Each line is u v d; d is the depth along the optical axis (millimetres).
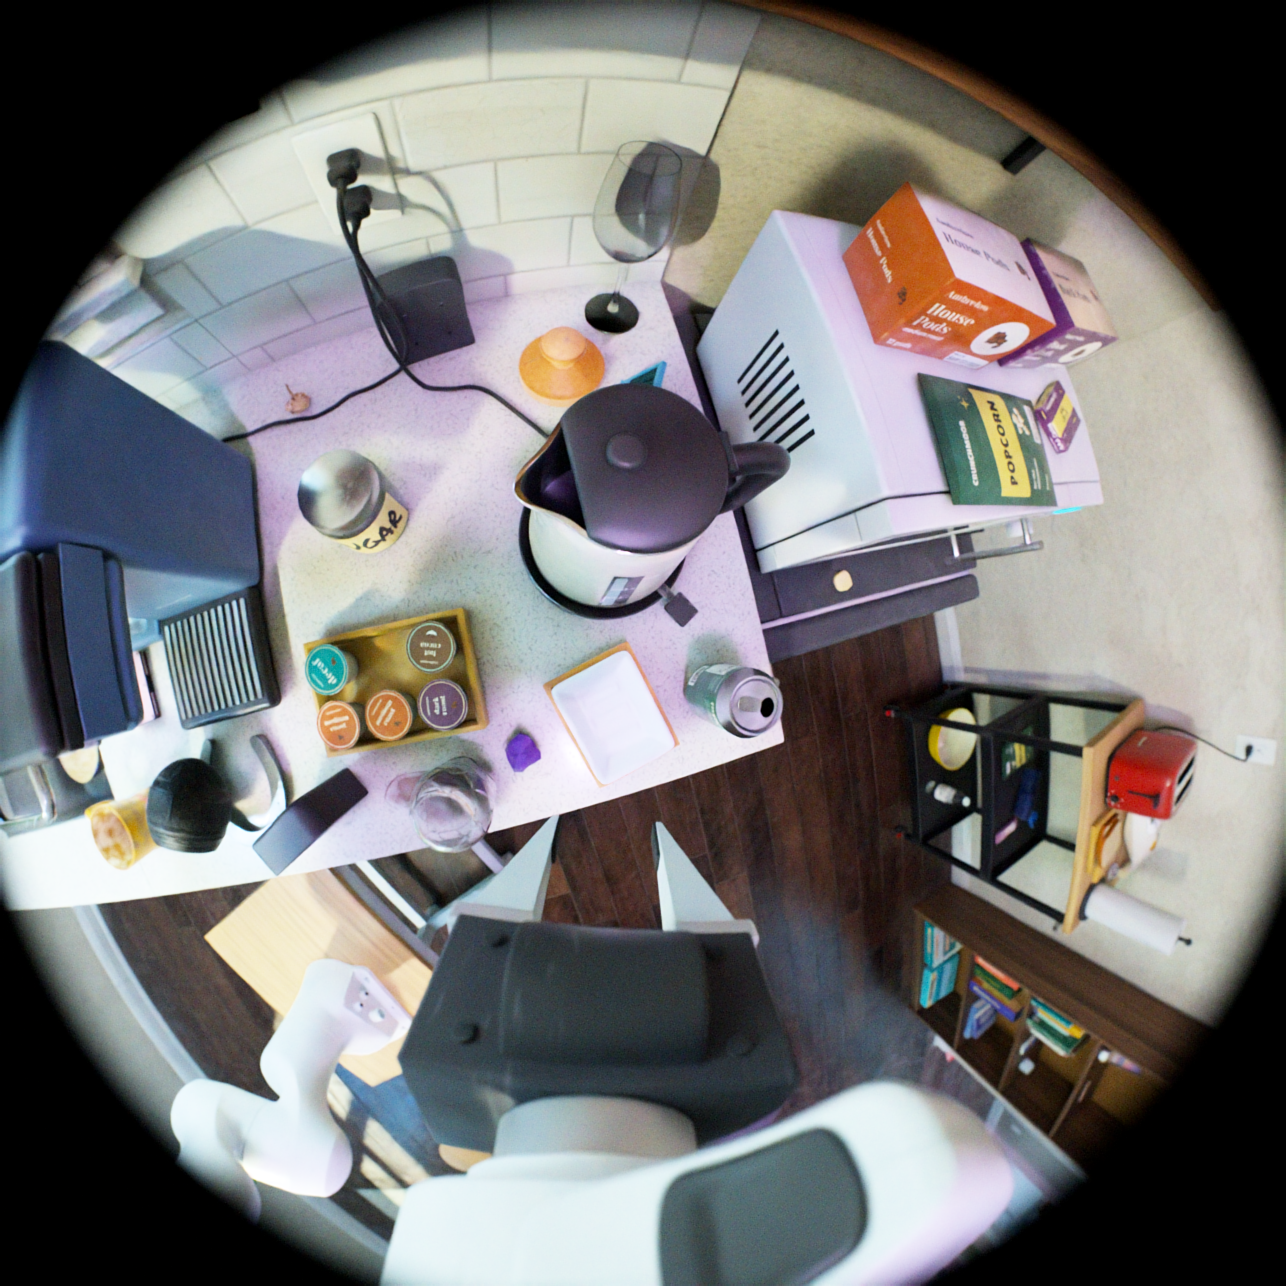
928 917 1634
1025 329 242
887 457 302
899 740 1650
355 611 421
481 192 268
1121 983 834
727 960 120
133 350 233
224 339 297
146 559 218
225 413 365
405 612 433
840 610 600
